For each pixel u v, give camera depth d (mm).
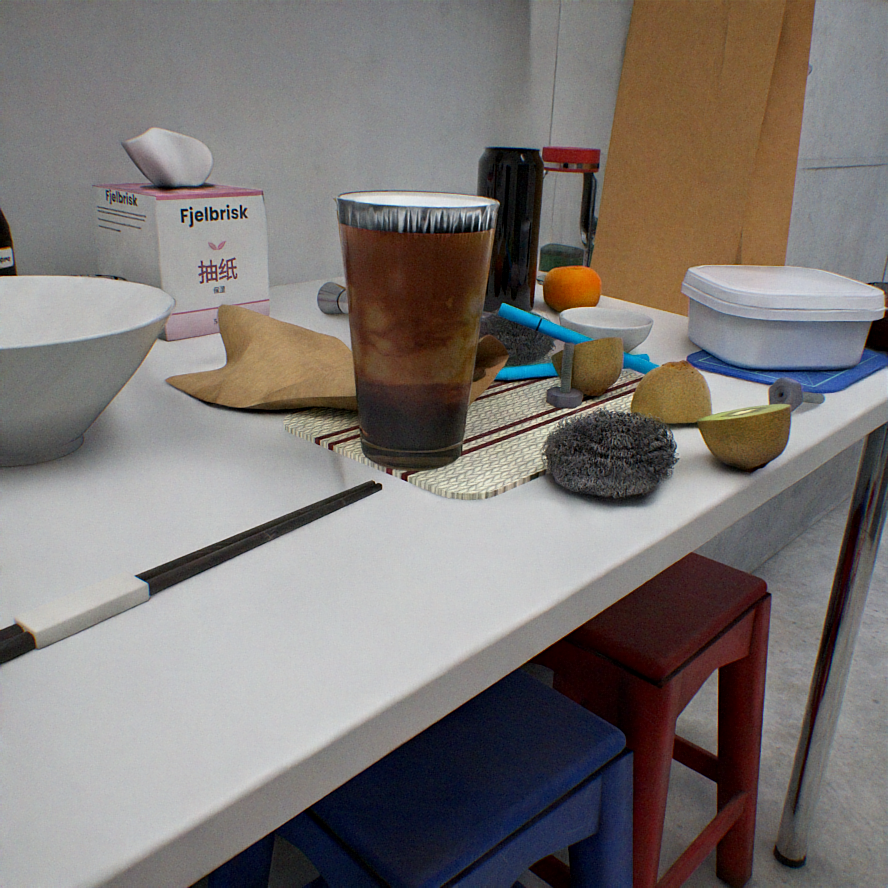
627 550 434
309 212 1043
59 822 259
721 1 879
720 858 1154
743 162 883
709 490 508
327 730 301
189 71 886
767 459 521
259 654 341
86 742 291
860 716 1499
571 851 796
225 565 405
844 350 738
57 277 589
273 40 947
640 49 969
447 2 1114
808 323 722
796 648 1686
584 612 410
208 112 913
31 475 492
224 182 949
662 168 962
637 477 472
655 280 986
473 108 1199
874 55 1676
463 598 386
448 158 1189
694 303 800
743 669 1028
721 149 901
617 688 879
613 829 763
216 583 390
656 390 604
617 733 749
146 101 862
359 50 1033
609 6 1358
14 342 572
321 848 669
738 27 869
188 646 344
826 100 1568
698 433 600
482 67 1191
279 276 1035
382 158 1103
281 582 393
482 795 674
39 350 433
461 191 1225
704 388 609
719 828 1043
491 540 439
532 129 1302
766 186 926
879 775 1365
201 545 422
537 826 678
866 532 1012
